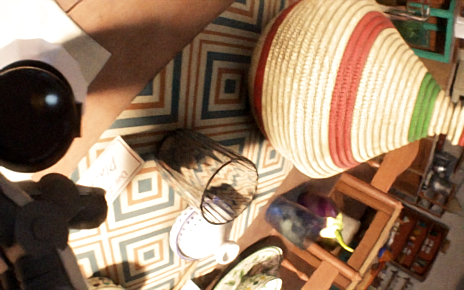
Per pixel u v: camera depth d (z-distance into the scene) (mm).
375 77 218
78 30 174
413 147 713
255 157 382
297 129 248
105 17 185
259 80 281
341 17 220
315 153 268
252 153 374
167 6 217
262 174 410
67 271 68
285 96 246
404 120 226
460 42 1654
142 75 229
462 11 1290
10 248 63
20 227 62
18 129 74
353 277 613
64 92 83
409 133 232
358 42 216
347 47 216
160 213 299
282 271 2726
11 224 61
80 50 182
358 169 3240
